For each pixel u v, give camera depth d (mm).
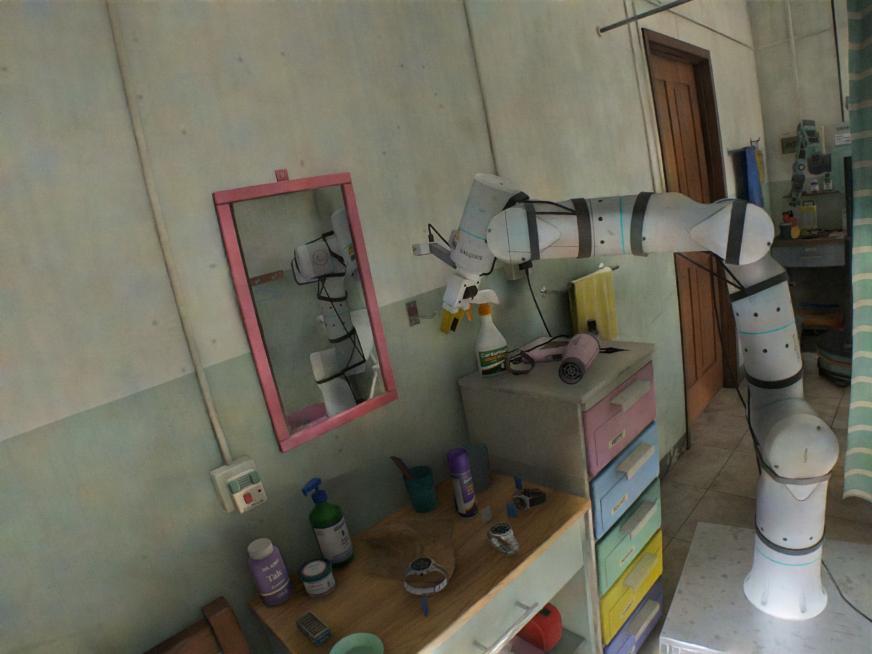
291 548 1088
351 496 1193
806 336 3721
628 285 2049
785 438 797
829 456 779
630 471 1214
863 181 1415
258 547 953
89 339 813
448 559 992
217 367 972
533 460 1265
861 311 1505
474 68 1411
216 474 945
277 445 1063
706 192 2890
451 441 1405
